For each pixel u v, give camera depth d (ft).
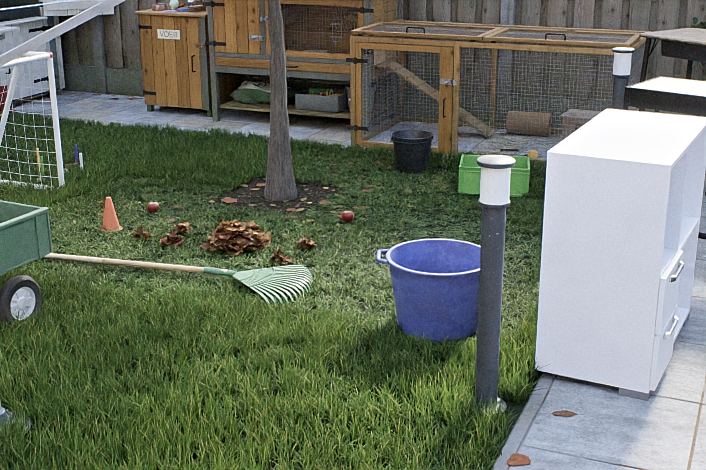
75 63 29.356
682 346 12.644
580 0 23.289
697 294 14.295
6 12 28.915
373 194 19.137
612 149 11.077
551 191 11.095
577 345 11.473
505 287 14.582
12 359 11.723
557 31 21.847
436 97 23.716
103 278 14.913
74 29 29.022
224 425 10.413
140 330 12.648
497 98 24.376
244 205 18.491
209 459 9.829
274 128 18.496
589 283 11.194
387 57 24.448
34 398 11.089
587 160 10.808
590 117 22.575
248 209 18.140
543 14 23.814
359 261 15.648
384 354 12.035
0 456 9.943
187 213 17.924
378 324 13.042
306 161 21.313
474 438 10.292
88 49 29.034
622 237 10.870
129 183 19.688
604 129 12.032
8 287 12.867
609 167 10.719
